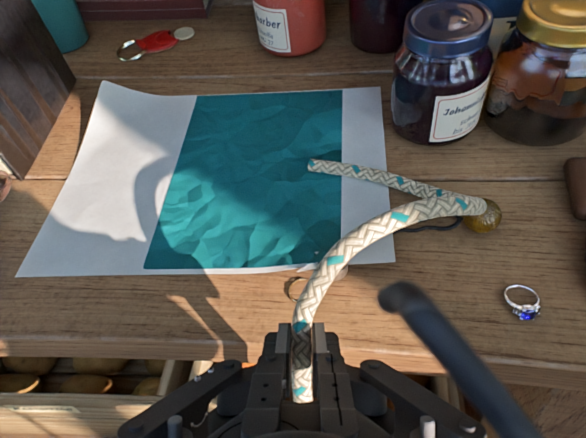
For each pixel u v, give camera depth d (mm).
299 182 406
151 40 571
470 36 347
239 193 405
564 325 307
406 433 192
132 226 394
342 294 335
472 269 337
